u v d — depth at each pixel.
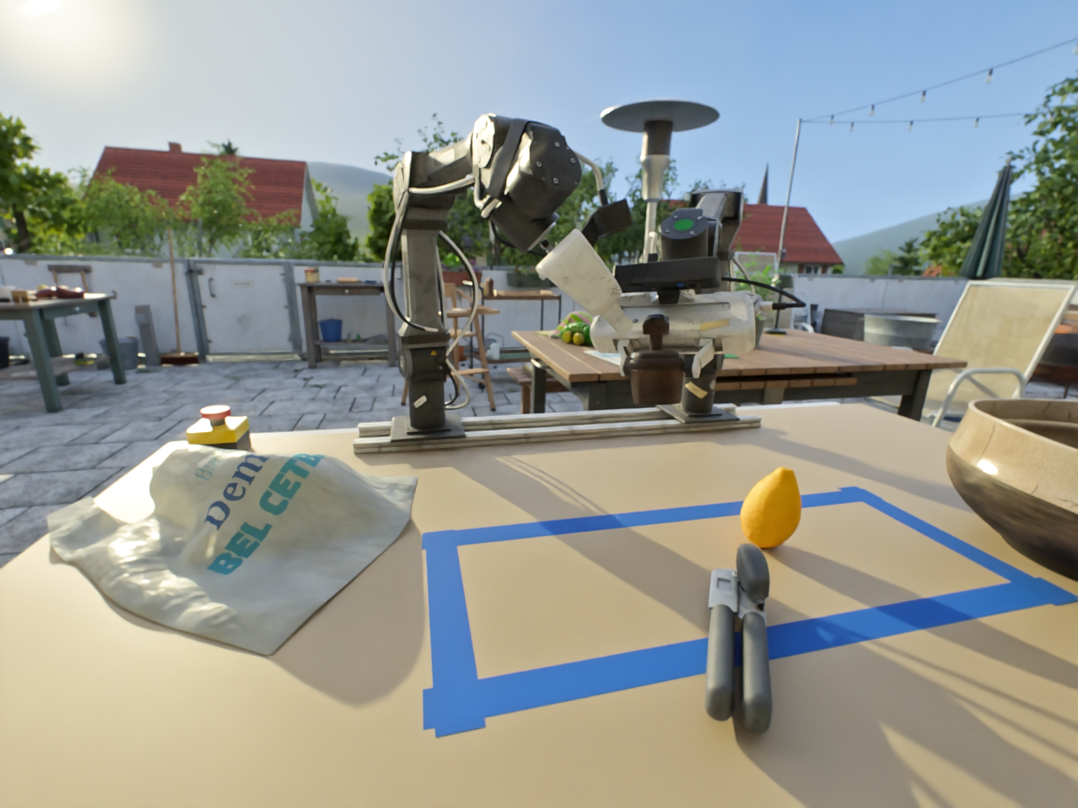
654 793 0.309
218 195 14.053
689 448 0.898
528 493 0.706
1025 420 0.688
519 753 0.332
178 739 0.335
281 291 5.046
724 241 0.941
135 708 0.357
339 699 0.369
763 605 0.465
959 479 0.597
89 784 0.306
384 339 5.050
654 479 0.763
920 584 0.524
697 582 0.517
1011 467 0.528
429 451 0.851
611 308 0.525
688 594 0.498
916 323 3.740
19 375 3.283
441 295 0.884
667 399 0.549
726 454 0.874
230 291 4.934
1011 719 0.367
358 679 0.387
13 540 1.847
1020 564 0.565
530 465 0.804
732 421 1.008
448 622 0.450
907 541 0.607
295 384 4.203
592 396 1.580
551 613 0.465
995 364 2.459
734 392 1.728
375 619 0.452
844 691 0.388
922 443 0.957
